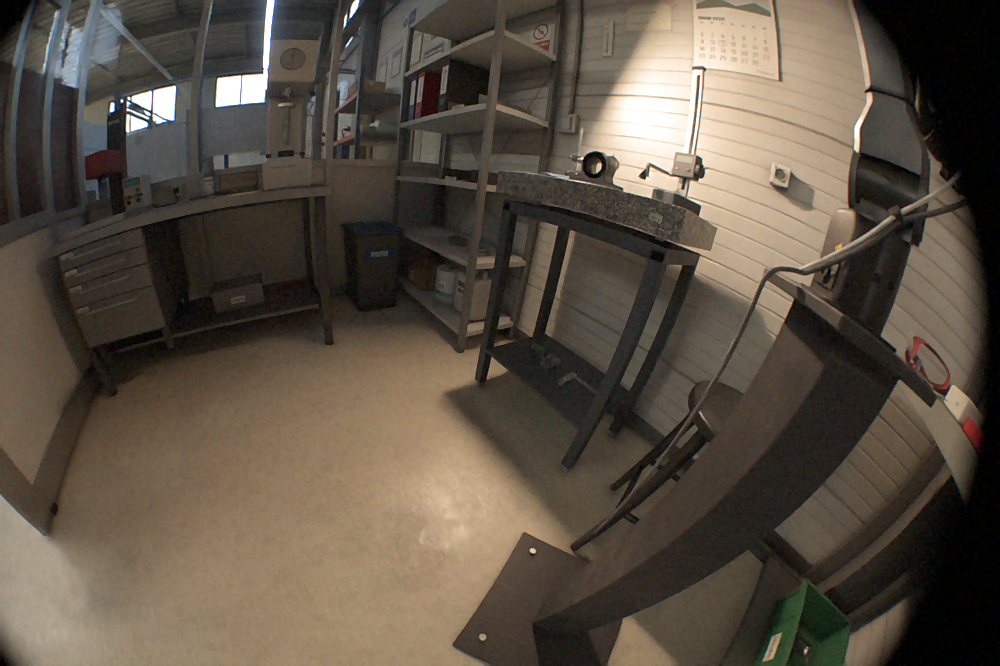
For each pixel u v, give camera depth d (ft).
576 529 2.569
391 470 3.081
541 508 2.794
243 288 4.471
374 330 5.588
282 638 1.430
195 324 4.020
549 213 2.651
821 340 0.390
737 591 1.582
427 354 5.070
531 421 3.916
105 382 2.884
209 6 1.968
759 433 0.584
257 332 5.144
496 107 3.186
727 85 1.534
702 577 0.754
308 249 5.655
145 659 0.722
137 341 3.394
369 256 5.590
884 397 0.221
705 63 1.583
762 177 1.693
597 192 2.092
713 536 0.687
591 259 3.989
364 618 1.739
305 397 3.871
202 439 2.926
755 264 2.066
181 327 3.897
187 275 4.430
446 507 2.762
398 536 2.441
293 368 4.371
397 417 3.775
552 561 2.249
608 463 3.322
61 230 2.066
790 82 0.886
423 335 5.593
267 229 5.288
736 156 1.855
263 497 2.519
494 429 3.748
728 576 1.774
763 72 1.081
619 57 2.423
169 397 3.359
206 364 4.142
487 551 2.377
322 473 2.915
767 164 1.585
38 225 1.389
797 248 1.592
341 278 6.762
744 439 0.657
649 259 1.935
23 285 1.257
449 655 1.541
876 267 0.216
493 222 5.414
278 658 1.273
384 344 5.209
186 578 1.554
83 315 2.257
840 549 0.920
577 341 4.544
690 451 1.561
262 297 4.777
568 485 3.048
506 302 5.813
